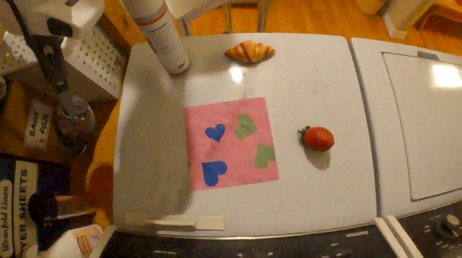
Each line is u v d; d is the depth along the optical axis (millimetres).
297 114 491
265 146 473
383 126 477
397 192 434
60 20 148
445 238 304
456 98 489
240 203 445
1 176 301
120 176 465
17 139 368
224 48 543
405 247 324
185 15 650
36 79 415
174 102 508
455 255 261
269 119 490
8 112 340
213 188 453
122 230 424
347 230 400
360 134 474
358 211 429
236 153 471
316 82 511
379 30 1639
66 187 526
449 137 458
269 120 489
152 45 392
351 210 430
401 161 453
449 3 1226
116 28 497
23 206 352
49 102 485
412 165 445
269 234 426
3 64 397
